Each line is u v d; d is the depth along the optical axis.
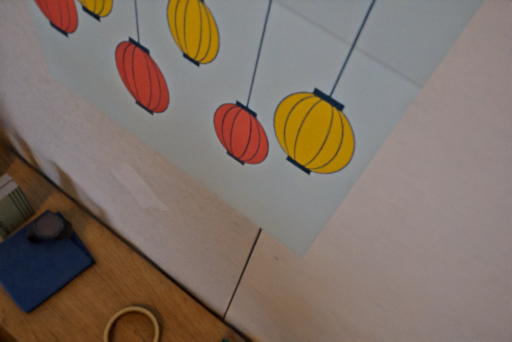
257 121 0.326
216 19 0.280
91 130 0.561
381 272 0.373
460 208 0.270
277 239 0.435
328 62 0.249
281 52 0.265
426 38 0.204
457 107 0.226
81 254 0.785
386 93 0.239
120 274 0.793
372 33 0.220
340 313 0.476
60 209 0.842
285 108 0.297
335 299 0.461
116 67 0.400
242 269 0.567
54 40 0.439
